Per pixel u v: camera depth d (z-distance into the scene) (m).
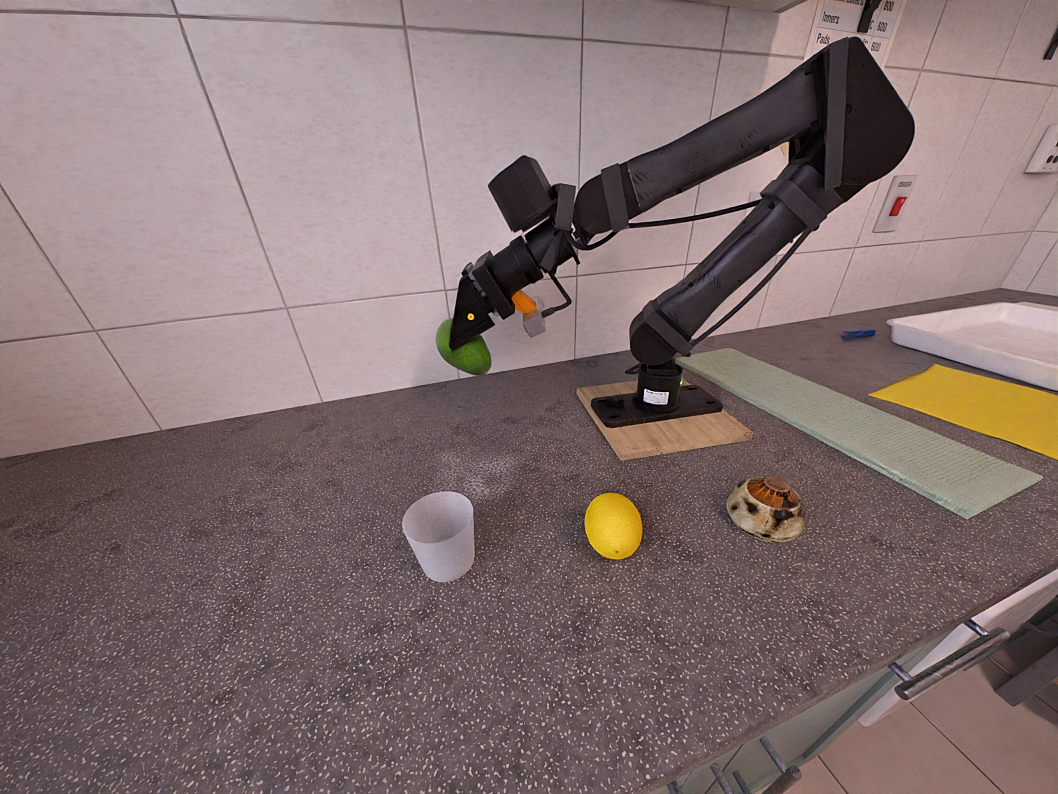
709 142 0.360
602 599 0.307
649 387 0.511
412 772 0.217
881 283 0.960
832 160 0.333
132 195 0.448
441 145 0.524
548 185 0.444
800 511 0.337
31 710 0.250
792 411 0.532
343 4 0.426
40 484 0.473
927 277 1.009
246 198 0.485
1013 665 1.000
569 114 0.555
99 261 0.468
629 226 0.463
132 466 0.500
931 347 0.706
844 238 0.845
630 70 0.551
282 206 0.501
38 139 0.401
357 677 0.263
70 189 0.428
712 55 0.575
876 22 0.626
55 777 0.218
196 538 0.383
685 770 0.224
